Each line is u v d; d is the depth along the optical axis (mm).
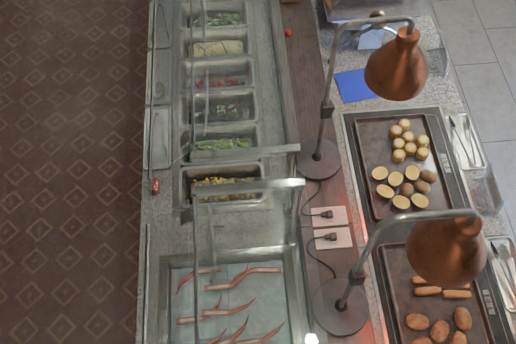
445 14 3488
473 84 3176
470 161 1891
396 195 1824
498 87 3162
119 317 2470
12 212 2761
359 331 1500
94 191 2821
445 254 1065
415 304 1626
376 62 1366
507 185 2813
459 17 3472
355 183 1860
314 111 1908
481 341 1567
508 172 2855
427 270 1103
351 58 2171
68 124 3054
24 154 2949
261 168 1894
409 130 1966
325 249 1631
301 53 2055
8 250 2651
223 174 1941
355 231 1769
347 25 1237
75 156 2939
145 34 3422
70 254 2636
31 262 2616
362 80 2105
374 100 2056
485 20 3455
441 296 1638
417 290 1629
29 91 3185
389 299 1641
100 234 2691
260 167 1897
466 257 1057
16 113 3099
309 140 1822
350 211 1698
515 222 2701
